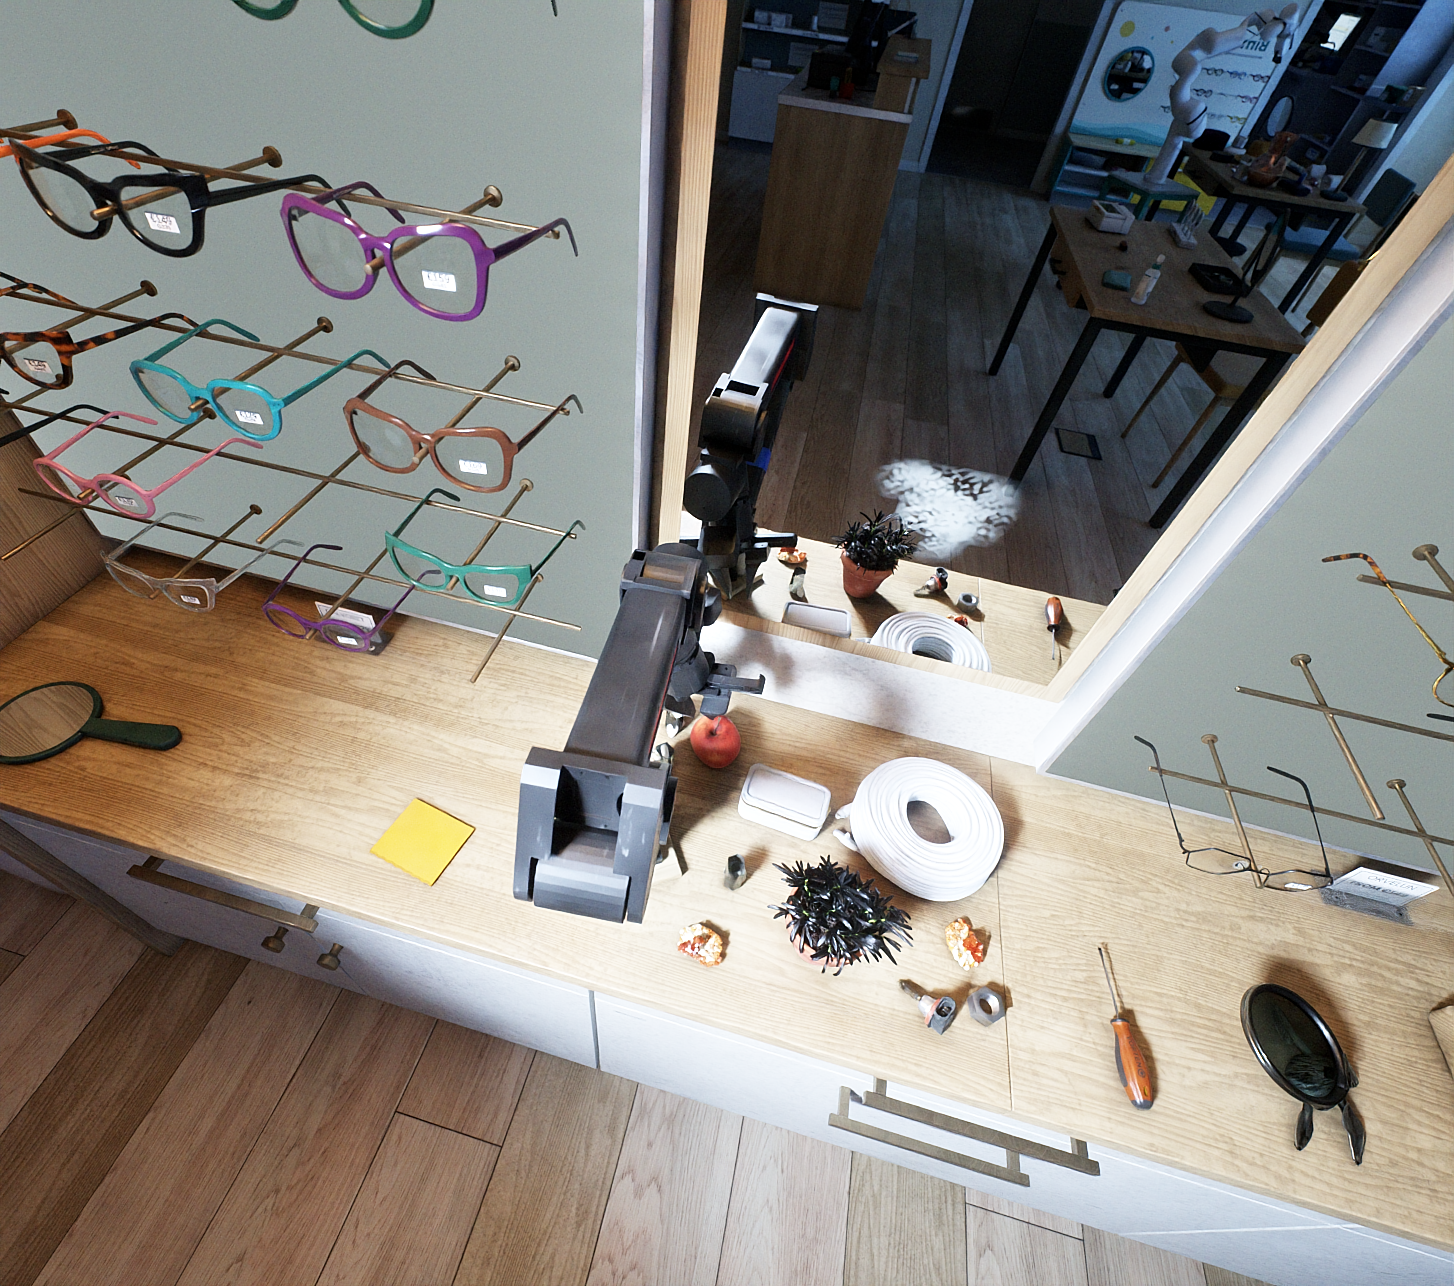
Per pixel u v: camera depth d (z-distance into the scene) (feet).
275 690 2.938
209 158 1.830
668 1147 3.932
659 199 1.721
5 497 2.839
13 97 1.844
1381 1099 2.227
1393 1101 2.226
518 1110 3.989
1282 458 1.790
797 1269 3.625
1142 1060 2.168
